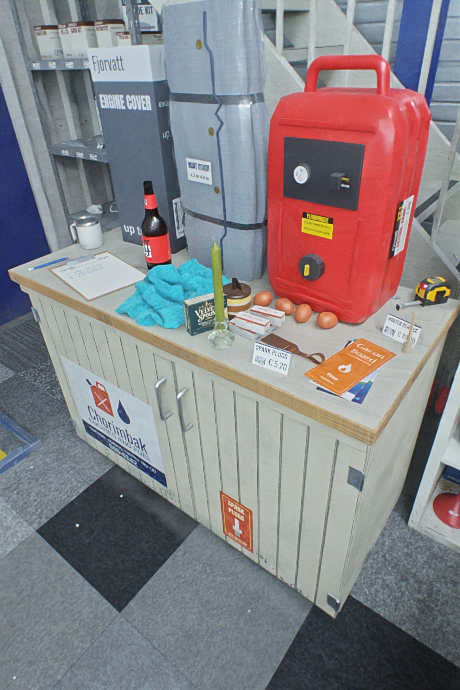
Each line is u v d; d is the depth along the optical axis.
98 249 1.630
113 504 1.784
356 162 0.897
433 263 1.573
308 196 1.009
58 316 1.517
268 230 1.154
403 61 2.072
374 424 0.838
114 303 1.279
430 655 1.305
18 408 2.291
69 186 3.079
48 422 2.195
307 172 0.968
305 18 2.184
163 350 1.171
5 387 2.440
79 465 1.959
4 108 2.571
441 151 2.096
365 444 0.875
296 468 1.087
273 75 1.605
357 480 0.965
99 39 2.303
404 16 1.988
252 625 1.393
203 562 1.569
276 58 1.569
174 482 1.583
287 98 0.959
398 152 0.861
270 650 1.334
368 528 1.266
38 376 2.510
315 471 1.045
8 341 2.829
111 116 1.412
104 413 1.676
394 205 0.926
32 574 1.559
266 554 1.408
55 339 1.629
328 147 0.923
